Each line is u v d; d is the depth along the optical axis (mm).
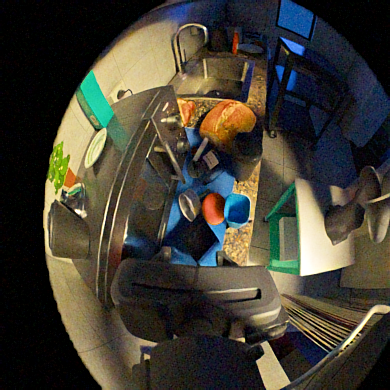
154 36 266
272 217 1173
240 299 139
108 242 174
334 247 608
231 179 477
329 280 1270
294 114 1471
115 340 142
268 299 139
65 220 91
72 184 202
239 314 119
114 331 163
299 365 836
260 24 804
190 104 508
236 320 115
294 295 1143
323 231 624
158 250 382
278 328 120
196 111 548
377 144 1477
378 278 569
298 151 1571
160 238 388
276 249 1123
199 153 406
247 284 156
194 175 473
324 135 1674
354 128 1411
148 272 135
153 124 243
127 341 167
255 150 350
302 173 1510
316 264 593
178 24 337
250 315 120
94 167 203
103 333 129
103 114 197
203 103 559
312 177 1508
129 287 108
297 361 906
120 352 124
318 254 602
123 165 202
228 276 162
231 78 833
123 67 236
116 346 130
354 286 907
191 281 144
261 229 1376
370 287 654
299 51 599
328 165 1559
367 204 321
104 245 172
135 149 208
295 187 687
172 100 277
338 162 1585
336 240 606
